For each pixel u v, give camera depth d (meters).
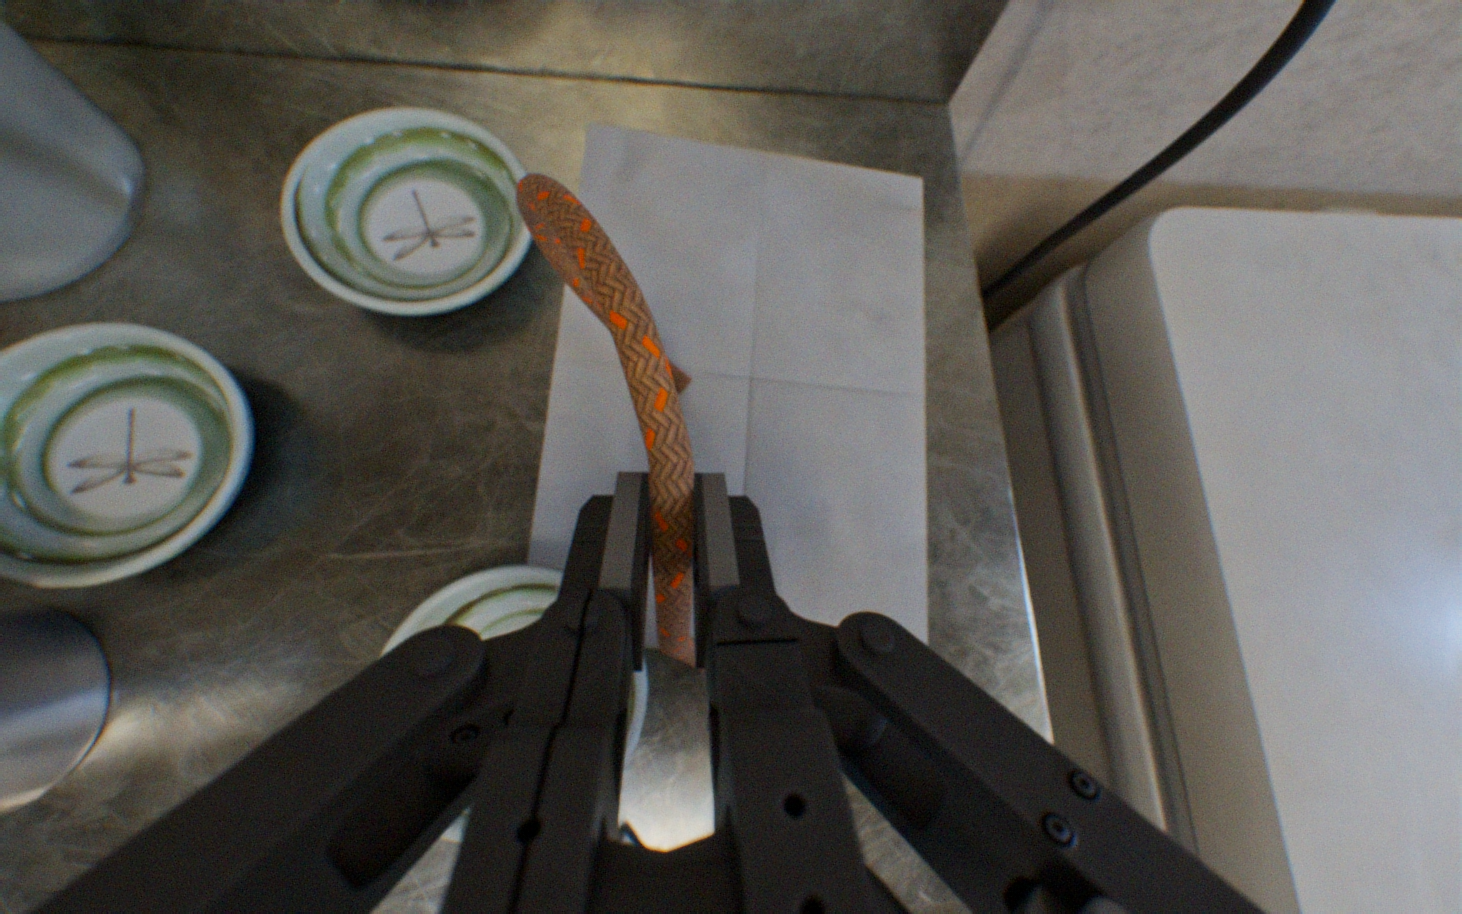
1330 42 0.323
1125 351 0.316
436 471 0.224
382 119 0.227
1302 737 0.255
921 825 0.077
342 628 0.208
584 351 0.244
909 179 0.290
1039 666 0.250
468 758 0.074
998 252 0.527
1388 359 0.310
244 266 0.228
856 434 0.257
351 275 0.220
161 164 0.230
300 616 0.207
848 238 0.277
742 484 0.244
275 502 0.213
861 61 0.275
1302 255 0.315
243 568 0.207
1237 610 0.265
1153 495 0.302
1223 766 0.271
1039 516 0.396
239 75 0.243
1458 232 0.340
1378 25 0.314
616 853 0.056
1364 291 0.317
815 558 0.242
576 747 0.058
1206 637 0.276
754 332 0.259
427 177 0.239
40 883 0.180
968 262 0.286
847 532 0.247
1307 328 0.305
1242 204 0.480
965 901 0.073
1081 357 0.358
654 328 0.107
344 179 0.228
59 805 0.185
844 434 0.256
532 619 0.211
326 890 0.059
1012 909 0.068
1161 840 0.061
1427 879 0.252
